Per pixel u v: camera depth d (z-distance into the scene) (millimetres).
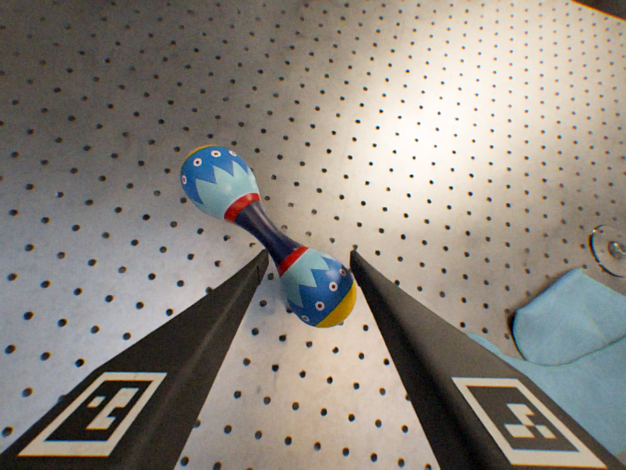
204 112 222
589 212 263
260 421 171
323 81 251
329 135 237
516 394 54
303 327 190
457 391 55
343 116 245
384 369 192
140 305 182
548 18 335
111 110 209
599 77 321
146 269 183
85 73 213
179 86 229
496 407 51
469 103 275
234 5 257
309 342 200
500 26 316
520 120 281
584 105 304
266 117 231
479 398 53
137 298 178
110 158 199
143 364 62
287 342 186
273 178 225
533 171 265
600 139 293
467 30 304
